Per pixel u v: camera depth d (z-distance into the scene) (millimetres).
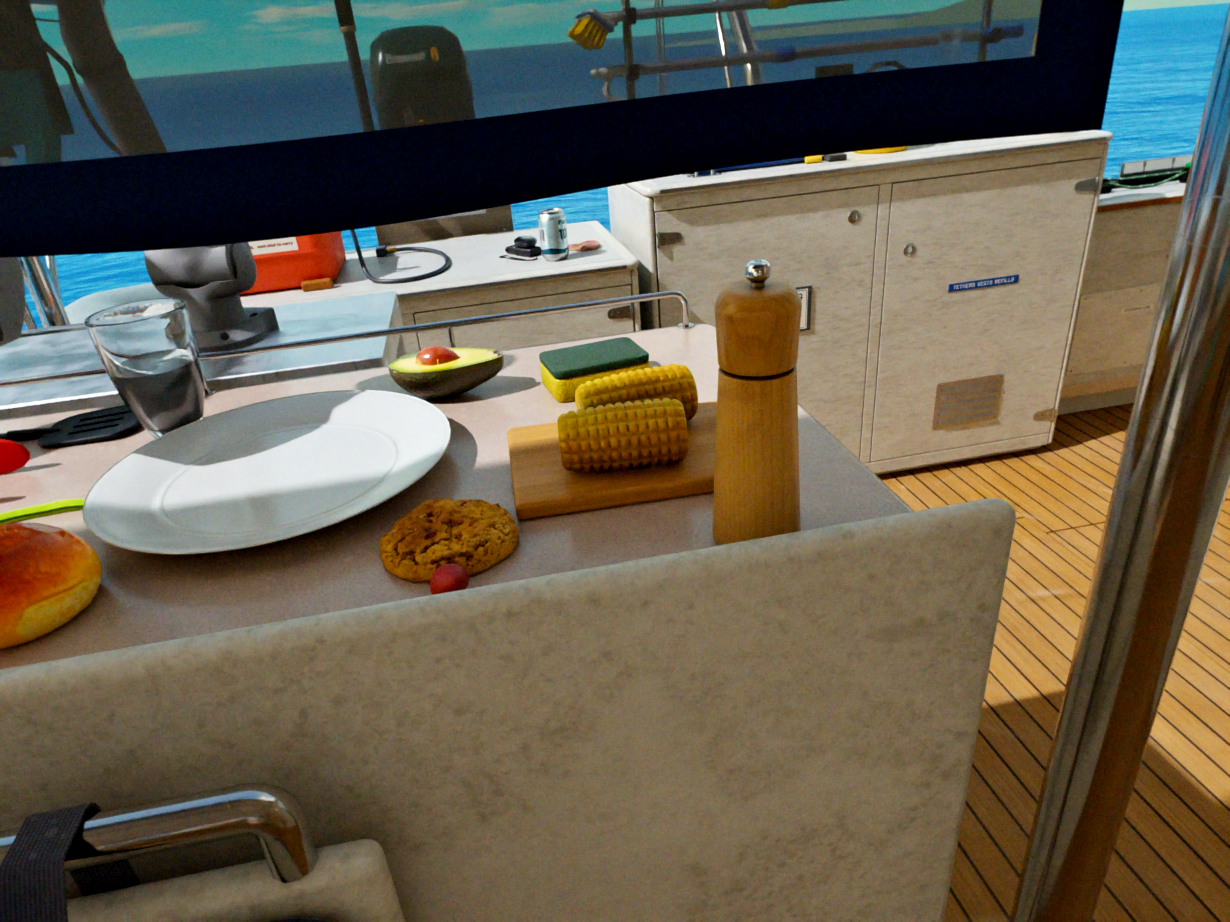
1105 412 2624
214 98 235
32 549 490
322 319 1100
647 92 288
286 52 233
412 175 257
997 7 298
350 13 234
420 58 246
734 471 476
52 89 236
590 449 567
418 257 2108
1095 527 2054
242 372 927
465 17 247
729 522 493
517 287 1868
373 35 238
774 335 433
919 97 313
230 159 243
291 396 769
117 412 815
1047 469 2333
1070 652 1665
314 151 245
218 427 730
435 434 668
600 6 269
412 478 594
